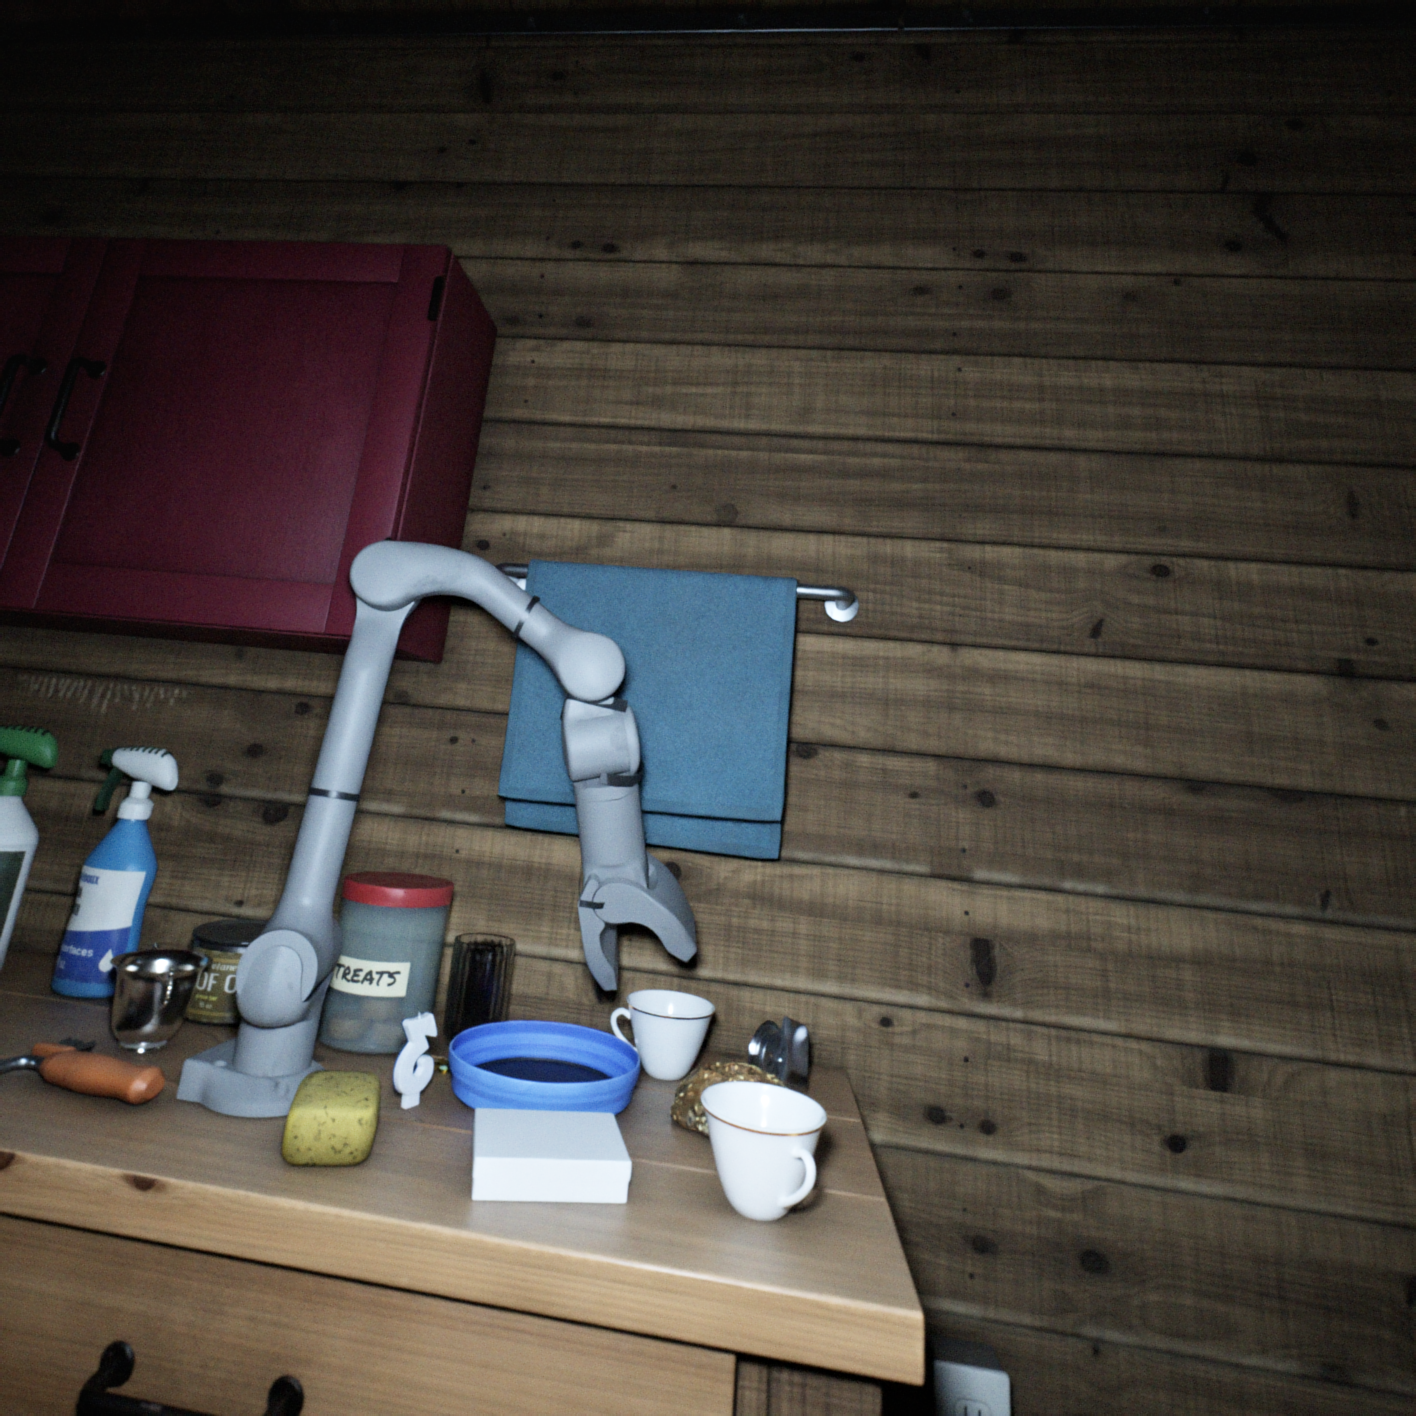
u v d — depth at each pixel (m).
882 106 1.368
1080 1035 0.960
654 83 1.429
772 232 1.317
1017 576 1.119
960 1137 0.942
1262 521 1.108
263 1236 0.579
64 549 1.030
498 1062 0.869
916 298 1.258
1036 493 1.150
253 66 1.535
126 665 1.211
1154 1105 0.933
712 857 1.056
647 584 1.075
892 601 1.126
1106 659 1.078
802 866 1.043
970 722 1.071
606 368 1.277
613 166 1.384
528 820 1.042
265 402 1.063
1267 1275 0.879
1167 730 1.044
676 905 0.875
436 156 1.428
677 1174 0.677
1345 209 1.229
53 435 1.030
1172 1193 0.910
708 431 1.236
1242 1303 0.875
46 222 1.475
